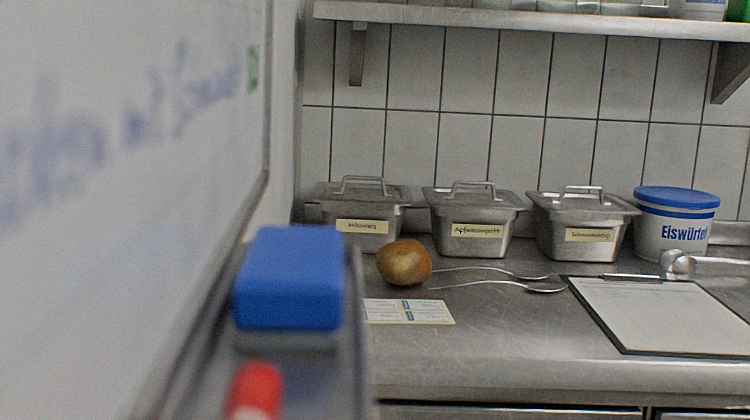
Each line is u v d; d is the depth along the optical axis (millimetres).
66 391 185
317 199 1316
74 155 184
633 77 1502
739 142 1540
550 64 1490
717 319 1116
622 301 1173
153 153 264
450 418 993
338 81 1480
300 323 355
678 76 1505
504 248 1371
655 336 1037
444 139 1514
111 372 223
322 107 1490
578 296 1189
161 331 288
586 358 964
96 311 206
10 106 146
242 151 518
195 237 352
